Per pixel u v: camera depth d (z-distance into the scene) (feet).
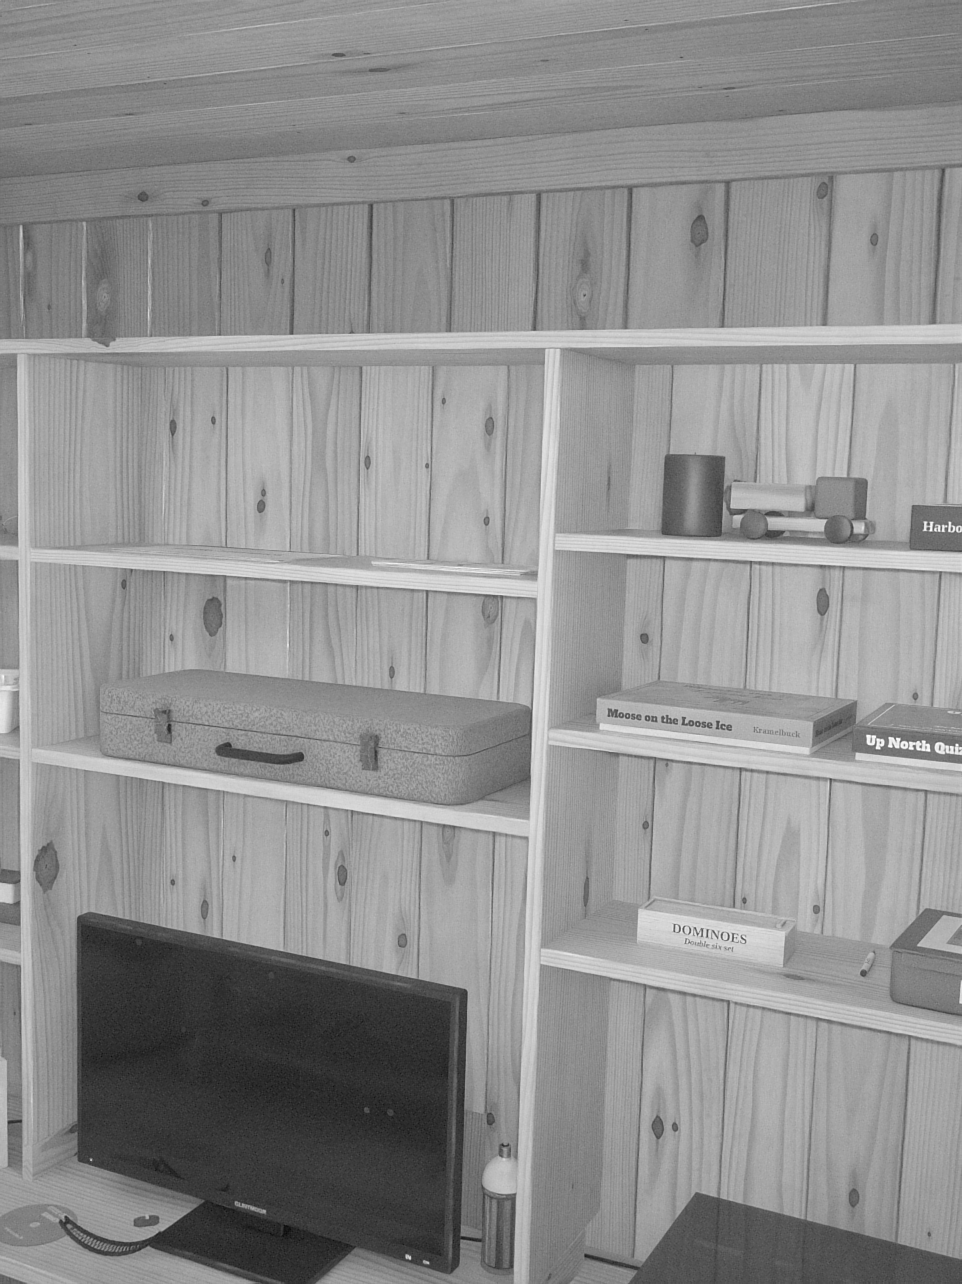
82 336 7.873
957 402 5.872
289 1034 6.596
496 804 6.268
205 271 7.479
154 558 6.726
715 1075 6.595
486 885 7.033
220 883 7.748
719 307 6.307
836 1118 6.362
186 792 7.795
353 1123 6.484
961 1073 6.105
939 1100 6.156
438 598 7.009
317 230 7.162
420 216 6.905
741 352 5.649
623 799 6.674
